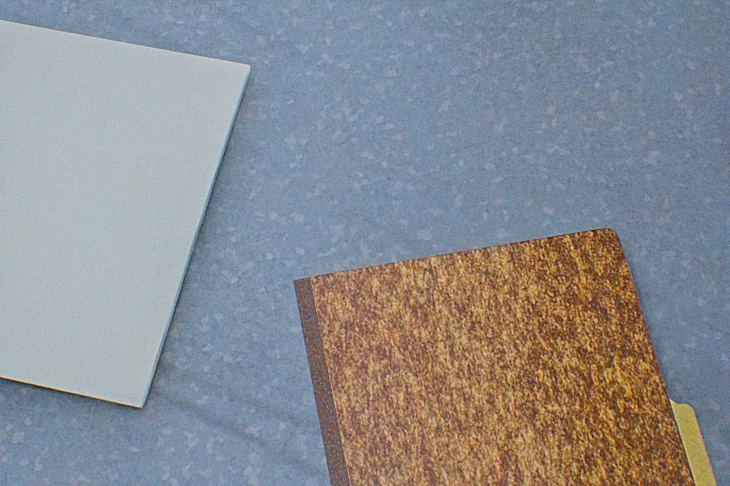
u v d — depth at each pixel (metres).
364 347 1.035
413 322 1.046
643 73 1.167
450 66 1.168
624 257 1.077
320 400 1.015
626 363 1.033
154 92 1.141
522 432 1.004
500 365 1.030
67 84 1.144
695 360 1.039
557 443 1.001
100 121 1.127
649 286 1.069
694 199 1.108
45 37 1.167
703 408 1.020
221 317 1.052
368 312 1.050
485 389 1.020
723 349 1.044
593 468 0.992
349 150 1.126
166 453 0.998
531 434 1.004
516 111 1.147
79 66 1.153
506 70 1.167
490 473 0.989
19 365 1.020
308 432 1.007
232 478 0.990
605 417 1.011
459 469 0.990
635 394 1.021
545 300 1.057
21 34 1.168
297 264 1.074
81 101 1.136
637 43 1.183
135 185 1.098
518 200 1.105
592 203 1.105
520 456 0.995
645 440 1.003
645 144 1.132
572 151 1.128
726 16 1.198
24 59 1.156
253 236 1.086
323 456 0.999
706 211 1.102
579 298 1.058
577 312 1.052
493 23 1.191
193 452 0.999
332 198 1.104
